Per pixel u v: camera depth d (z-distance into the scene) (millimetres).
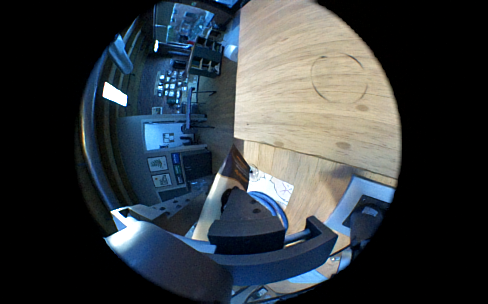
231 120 1932
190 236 2101
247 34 200
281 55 145
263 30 151
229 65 1796
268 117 209
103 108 649
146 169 2080
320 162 160
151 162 2163
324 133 118
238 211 58
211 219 76
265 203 273
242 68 253
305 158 189
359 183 77
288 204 225
